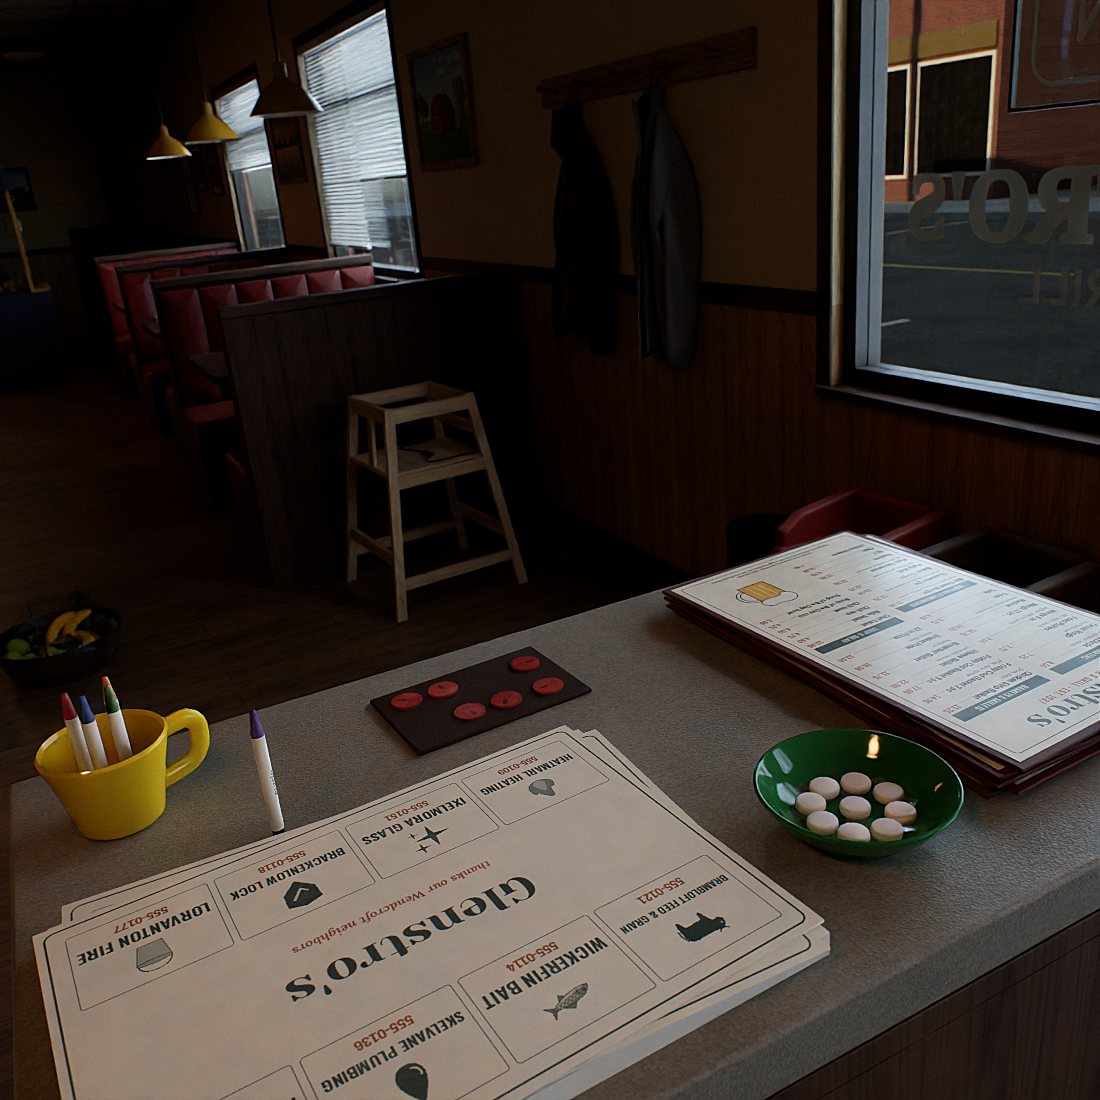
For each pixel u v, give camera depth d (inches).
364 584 152.95
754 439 114.06
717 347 116.13
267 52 253.87
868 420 97.40
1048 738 25.31
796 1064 19.28
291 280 208.74
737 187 106.35
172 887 23.26
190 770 28.41
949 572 35.31
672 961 19.75
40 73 419.88
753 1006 19.44
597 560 153.65
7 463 249.48
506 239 158.27
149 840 26.27
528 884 22.25
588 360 144.03
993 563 83.62
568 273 128.89
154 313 240.87
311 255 261.52
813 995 19.56
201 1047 18.79
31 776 109.24
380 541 154.88
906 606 33.08
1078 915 22.60
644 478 137.93
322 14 210.10
